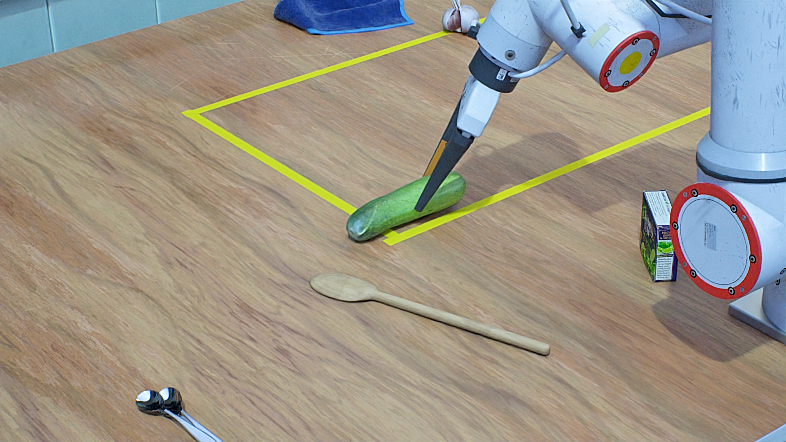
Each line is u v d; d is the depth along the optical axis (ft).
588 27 5.294
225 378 5.112
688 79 7.191
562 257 5.772
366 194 6.237
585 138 6.658
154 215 6.109
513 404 4.958
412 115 6.891
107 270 5.740
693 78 7.200
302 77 7.279
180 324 5.406
